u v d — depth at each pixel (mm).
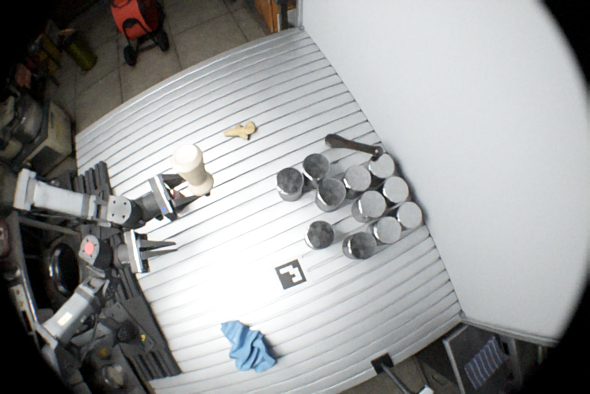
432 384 1238
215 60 986
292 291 776
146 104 941
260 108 925
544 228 337
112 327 552
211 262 797
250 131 878
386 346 734
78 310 411
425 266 789
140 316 702
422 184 751
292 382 696
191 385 683
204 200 845
